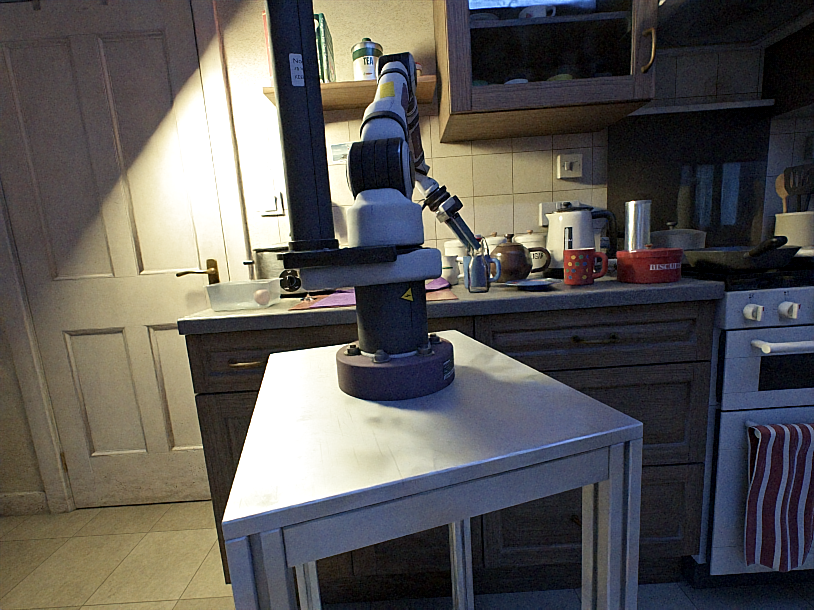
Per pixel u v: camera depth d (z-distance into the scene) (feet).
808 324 3.074
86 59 4.456
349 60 4.467
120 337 5.031
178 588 3.973
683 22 3.819
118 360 5.081
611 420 1.251
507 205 4.723
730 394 3.027
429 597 3.671
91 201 4.752
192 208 4.730
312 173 1.377
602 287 3.093
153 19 4.392
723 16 3.759
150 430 5.197
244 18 4.391
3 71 4.472
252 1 4.363
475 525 3.312
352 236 1.599
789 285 3.002
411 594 3.665
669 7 3.478
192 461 5.273
